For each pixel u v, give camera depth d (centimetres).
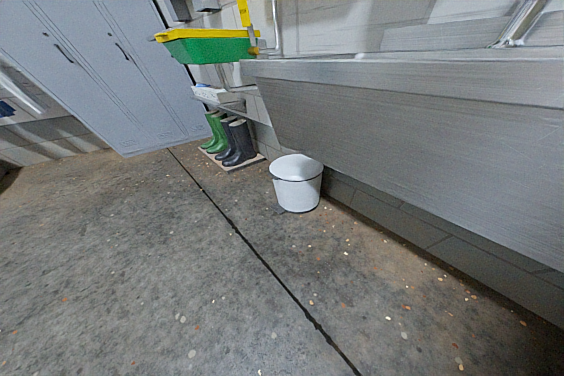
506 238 17.4
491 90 10.9
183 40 53.5
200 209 104.7
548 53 23.8
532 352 51.7
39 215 105.9
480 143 13.6
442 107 13.7
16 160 151.3
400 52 34.9
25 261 81.7
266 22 65.5
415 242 79.6
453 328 56.7
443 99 13.3
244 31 60.1
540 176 12.5
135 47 122.4
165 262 78.7
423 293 65.0
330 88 19.8
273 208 97.8
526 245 16.5
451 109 13.4
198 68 136.2
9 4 89.1
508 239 17.3
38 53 102.5
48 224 99.8
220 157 137.4
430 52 31.9
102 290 70.2
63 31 102.6
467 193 17.0
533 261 49.6
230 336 57.2
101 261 80.3
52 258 82.4
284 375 49.9
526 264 51.4
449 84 12.1
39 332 60.1
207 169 140.7
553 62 8.9
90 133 167.6
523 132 11.6
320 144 28.6
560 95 9.3
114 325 60.8
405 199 23.6
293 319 60.2
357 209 96.7
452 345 53.5
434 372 49.3
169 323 60.7
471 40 33.1
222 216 99.5
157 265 77.7
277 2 57.7
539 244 15.6
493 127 12.4
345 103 19.8
